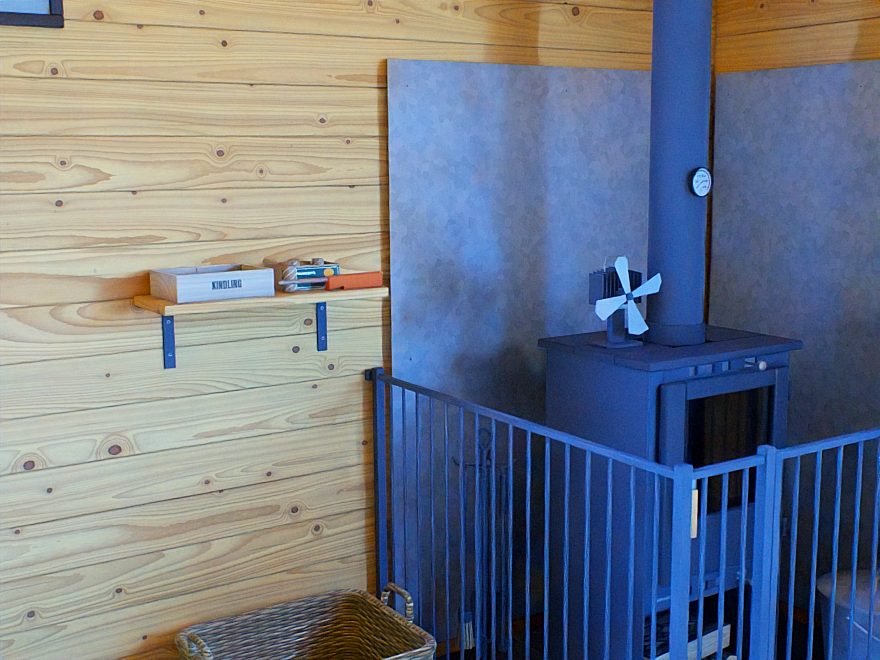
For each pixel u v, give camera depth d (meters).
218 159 2.328
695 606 2.833
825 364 2.830
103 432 2.269
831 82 2.735
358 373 2.585
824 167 2.776
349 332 2.557
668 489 2.310
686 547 1.770
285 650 2.488
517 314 2.784
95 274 2.218
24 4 2.072
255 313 2.421
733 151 3.021
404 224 2.567
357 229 2.533
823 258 2.805
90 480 2.268
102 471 2.279
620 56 2.895
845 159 2.722
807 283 2.854
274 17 2.355
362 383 2.594
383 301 2.596
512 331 2.782
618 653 2.435
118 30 2.181
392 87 2.503
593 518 2.464
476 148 2.650
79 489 2.257
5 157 2.096
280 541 2.529
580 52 2.821
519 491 2.863
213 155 2.321
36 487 2.209
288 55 2.384
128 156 2.224
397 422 2.628
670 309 2.436
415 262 2.598
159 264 2.288
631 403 2.322
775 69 2.876
